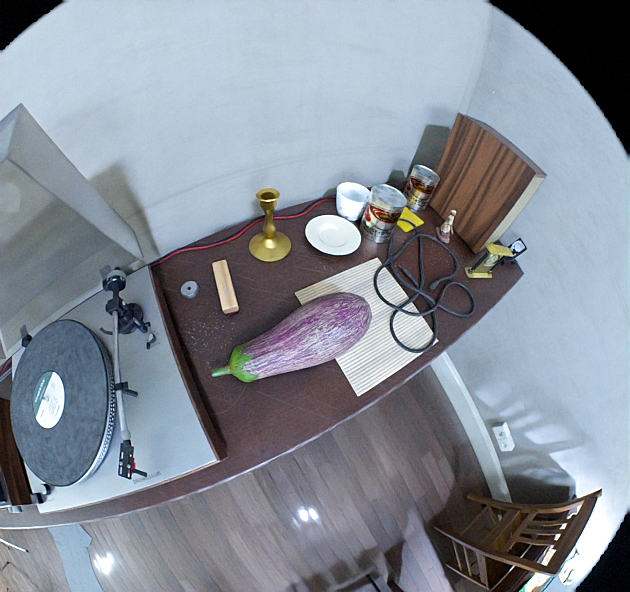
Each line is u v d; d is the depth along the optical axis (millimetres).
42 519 262
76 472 246
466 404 1059
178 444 296
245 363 358
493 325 772
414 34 164
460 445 1081
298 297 458
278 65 244
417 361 410
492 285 481
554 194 292
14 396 283
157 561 849
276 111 337
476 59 180
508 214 366
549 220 358
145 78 184
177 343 389
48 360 313
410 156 566
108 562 791
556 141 170
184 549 899
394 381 398
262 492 1046
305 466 1095
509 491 773
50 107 127
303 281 475
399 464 1074
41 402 283
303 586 814
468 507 917
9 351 423
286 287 470
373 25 160
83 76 119
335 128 415
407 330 431
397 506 982
